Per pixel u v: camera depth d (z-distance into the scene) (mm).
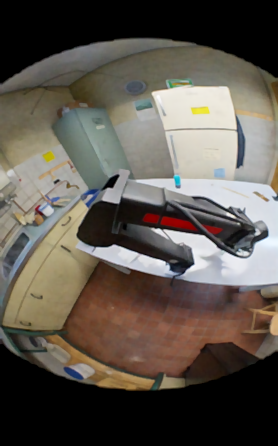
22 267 463
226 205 572
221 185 723
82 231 138
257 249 335
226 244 227
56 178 1123
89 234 143
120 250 527
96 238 151
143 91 689
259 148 796
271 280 209
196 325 527
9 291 279
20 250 699
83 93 715
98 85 601
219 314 545
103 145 1150
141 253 225
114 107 957
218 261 369
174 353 292
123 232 165
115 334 560
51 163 1043
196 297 764
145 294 908
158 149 1403
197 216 134
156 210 126
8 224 681
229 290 703
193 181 839
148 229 225
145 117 1033
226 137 566
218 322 478
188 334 464
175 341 426
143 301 851
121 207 124
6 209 656
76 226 940
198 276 350
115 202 99
